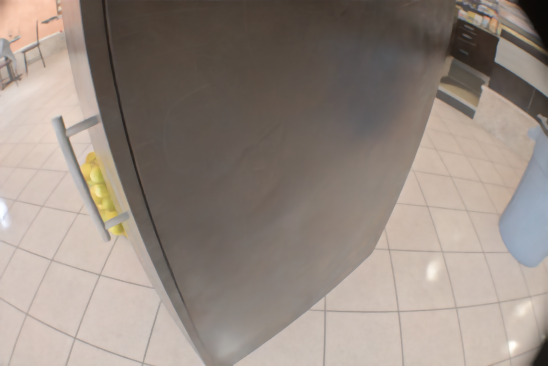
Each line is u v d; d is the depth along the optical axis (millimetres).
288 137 366
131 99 209
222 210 363
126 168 244
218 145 299
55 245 1145
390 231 1267
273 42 264
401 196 1439
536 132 917
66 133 222
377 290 1048
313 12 268
